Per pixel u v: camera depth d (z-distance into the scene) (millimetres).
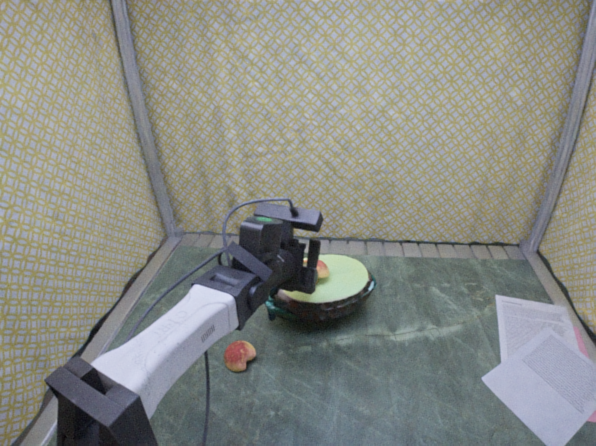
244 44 842
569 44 707
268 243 488
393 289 910
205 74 904
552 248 936
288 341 776
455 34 758
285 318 778
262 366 717
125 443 227
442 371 675
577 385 584
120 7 784
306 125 943
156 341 310
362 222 1088
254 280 438
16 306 567
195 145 1027
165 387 303
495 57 766
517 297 841
